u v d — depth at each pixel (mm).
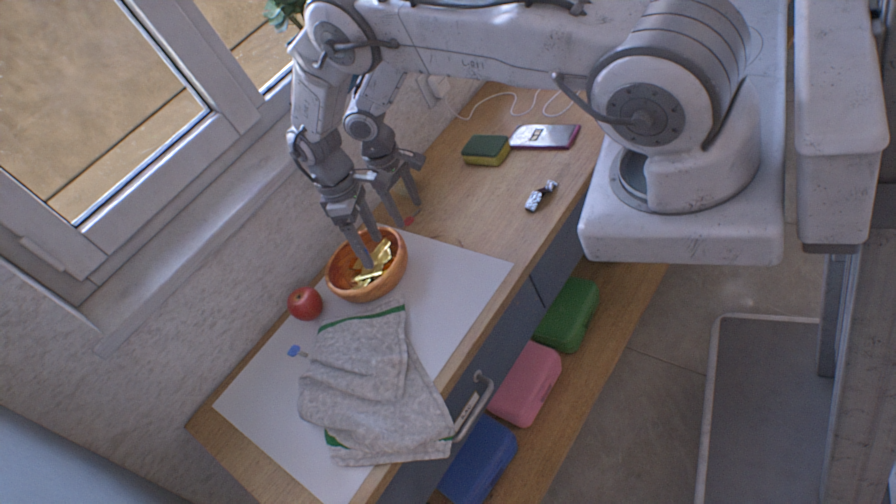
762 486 1124
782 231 447
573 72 463
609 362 1436
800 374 1238
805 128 396
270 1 1100
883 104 390
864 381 694
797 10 495
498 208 1103
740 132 447
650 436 1491
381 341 953
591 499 1443
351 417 851
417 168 1023
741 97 458
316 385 936
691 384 1542
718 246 474
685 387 1543
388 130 1029
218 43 1086
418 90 1304
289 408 962
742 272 1711
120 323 916
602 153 582
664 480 1407
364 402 890
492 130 1294
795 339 1293
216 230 1002
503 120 1304
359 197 952
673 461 1429
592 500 1440
